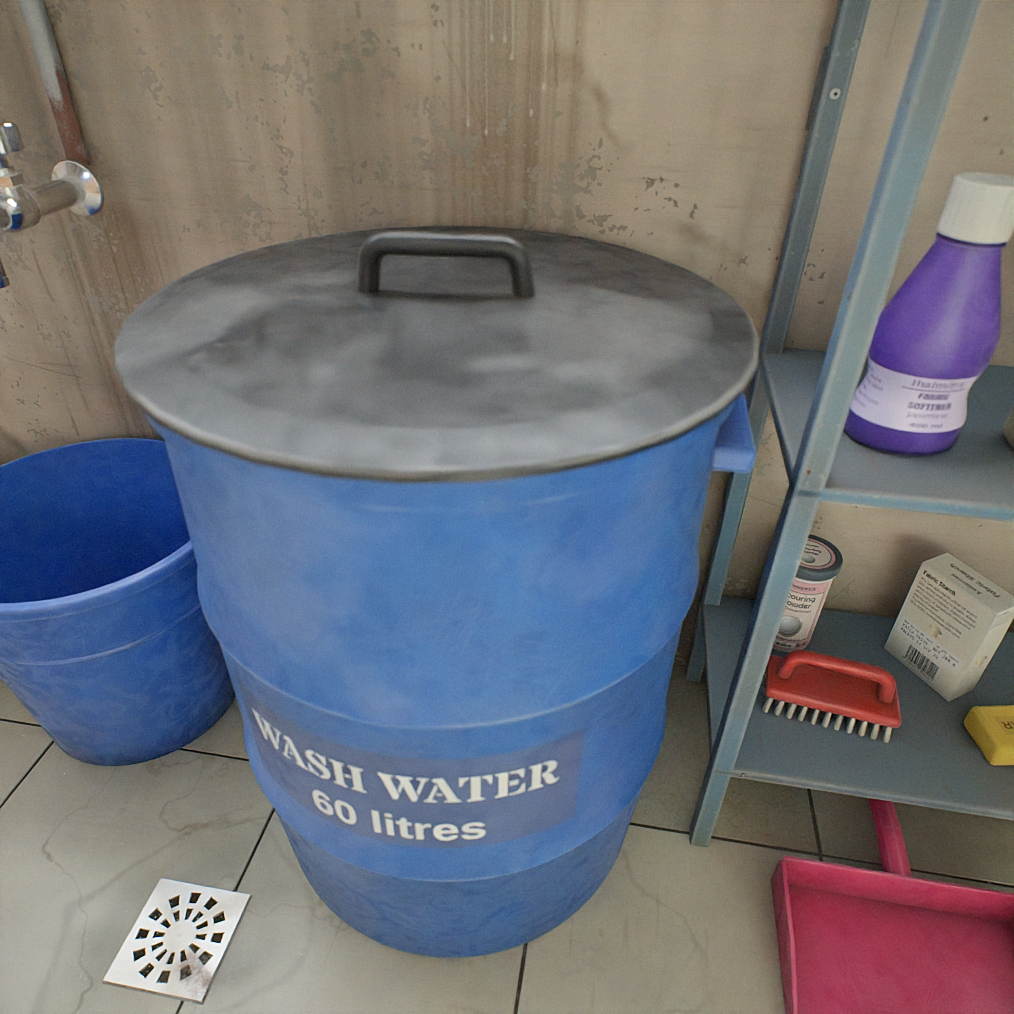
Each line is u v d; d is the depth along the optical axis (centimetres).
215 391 40.1
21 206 65.5
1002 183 46.5
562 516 40.2
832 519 84.1
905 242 66.4
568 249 62.0
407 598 41.6
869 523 83.6
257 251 61.4
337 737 50.2
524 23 61.6
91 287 82.9
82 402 92.6
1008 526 80.9
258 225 75.5
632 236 70.0
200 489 43.8
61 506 91.4
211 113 70.0
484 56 63.5
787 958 68.2
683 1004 67.6
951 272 49.2
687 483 46.3
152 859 77.6
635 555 45.3
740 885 76.7
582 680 48.8
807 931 72.8
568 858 62.5
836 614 89.8
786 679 76.5
